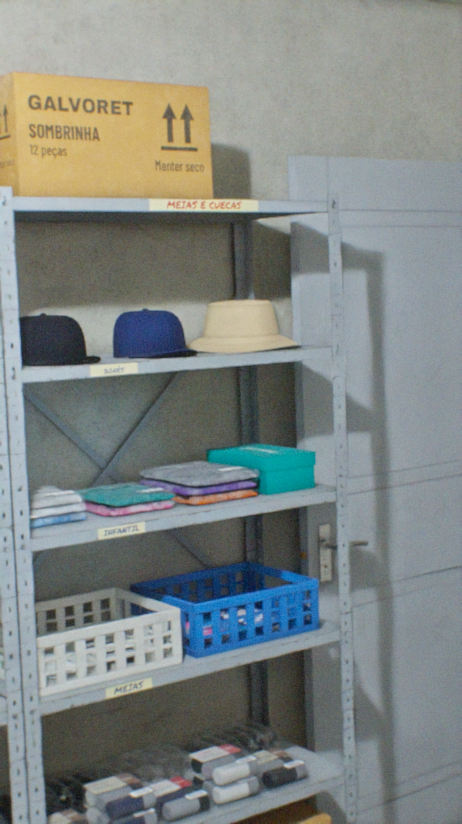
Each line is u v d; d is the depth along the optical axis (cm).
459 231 375.1
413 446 367.9
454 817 387.4
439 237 370.0
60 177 266.4
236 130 339.9
